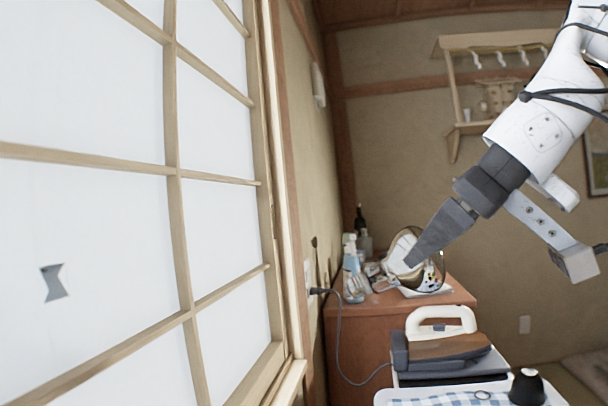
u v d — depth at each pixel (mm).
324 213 1152
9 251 149
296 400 562
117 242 242
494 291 1641
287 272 602
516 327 1601
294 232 645
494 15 1601
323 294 972
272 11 640
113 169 239
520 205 247
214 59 452
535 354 1563
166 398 268
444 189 1717
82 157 197
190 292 316
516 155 229
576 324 1494
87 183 216
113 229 239
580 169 1493
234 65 529
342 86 1848
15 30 152
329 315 855
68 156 185
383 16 1755
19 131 160
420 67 1736
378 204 1817
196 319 344
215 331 382
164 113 318
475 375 560
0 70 145
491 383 495
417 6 1641
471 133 1630
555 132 212
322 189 1161
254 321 511
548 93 210
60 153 179
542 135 216
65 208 194
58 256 184
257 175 582
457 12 1636
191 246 354
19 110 160
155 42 307
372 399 831
